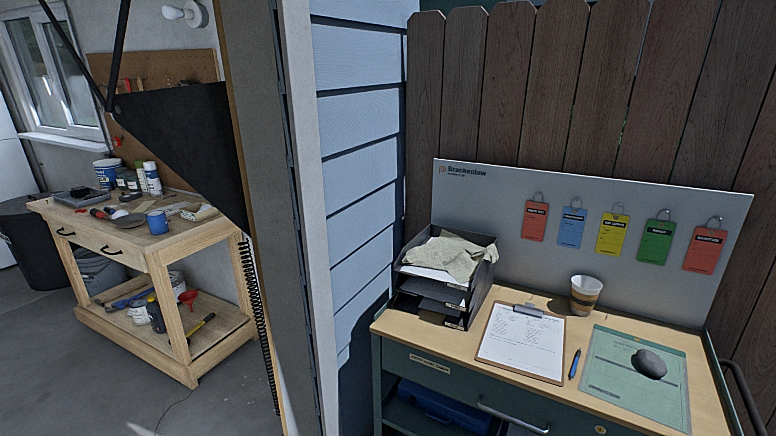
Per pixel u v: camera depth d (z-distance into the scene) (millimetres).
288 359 1277
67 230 2075
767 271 1050
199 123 1100
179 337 1894
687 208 1054
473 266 1206
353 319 1392
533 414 992
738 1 901
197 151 1150
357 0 1068
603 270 1223
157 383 2073
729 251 1041
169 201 2166
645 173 1113
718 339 1168
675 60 994
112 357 2262
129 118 1271
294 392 1331
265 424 1830
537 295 1327
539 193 1239
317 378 1231
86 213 2003
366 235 1356
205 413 1891
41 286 2910
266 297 1215
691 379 972
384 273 1564
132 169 2465
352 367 1451
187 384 2033
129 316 2326
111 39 2137
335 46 1026
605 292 1244
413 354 1134
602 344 1093
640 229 1130
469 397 1083
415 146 1453
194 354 2014
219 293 2512
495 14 1164
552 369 1004
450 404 1316
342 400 1438
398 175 1493
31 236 2745
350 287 1326
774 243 1022
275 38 849
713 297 1097
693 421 859
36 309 2717
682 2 949
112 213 1964
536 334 1133
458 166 1346
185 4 1691
